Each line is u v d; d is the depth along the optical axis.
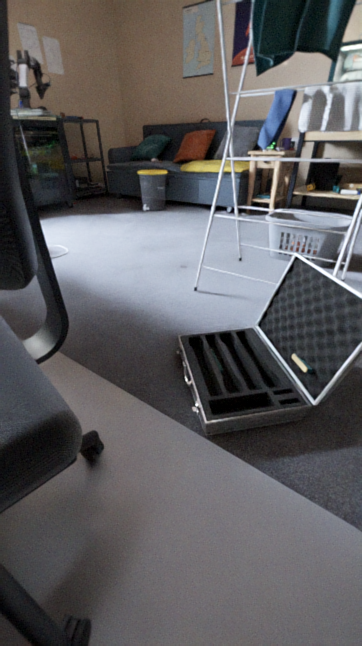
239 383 0.863
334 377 0.725
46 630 0.393
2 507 0.261
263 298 1.409
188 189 3.103
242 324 1.215
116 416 0.820
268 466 0.689
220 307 1.340
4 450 0.258
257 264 1.788
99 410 0.839
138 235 2.363
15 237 0.207
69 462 0.300
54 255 1.978
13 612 0.403
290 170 2.835
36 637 0.388
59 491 0.647
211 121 3.503
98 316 1.286
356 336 0.703
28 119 2.648
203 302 1.383
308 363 0.832
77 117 3.337
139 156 3.707
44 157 2.936
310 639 0.451
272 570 0.524
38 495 0.640
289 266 0.975
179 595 0.497
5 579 0.430
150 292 1.481
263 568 0.526
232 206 2.904
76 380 0.945
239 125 3.161
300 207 3.215
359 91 1.017
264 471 0.679
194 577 0.517
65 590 0.504
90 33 3.453
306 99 1.108
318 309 0.832
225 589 0.503
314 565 0.529
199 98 3.463
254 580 0.512
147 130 3.837
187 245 2.125
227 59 3.115
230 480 0.662
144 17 3.406
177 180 3.131
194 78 3.393
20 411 0.290
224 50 1.070
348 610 0.478
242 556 0.542
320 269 0.836
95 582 0.513
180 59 3.387
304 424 0.789
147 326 1.212
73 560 0.540
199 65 3.296
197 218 2.838
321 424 0.788
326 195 2.637
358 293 0.705
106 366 1.002
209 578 0.515
